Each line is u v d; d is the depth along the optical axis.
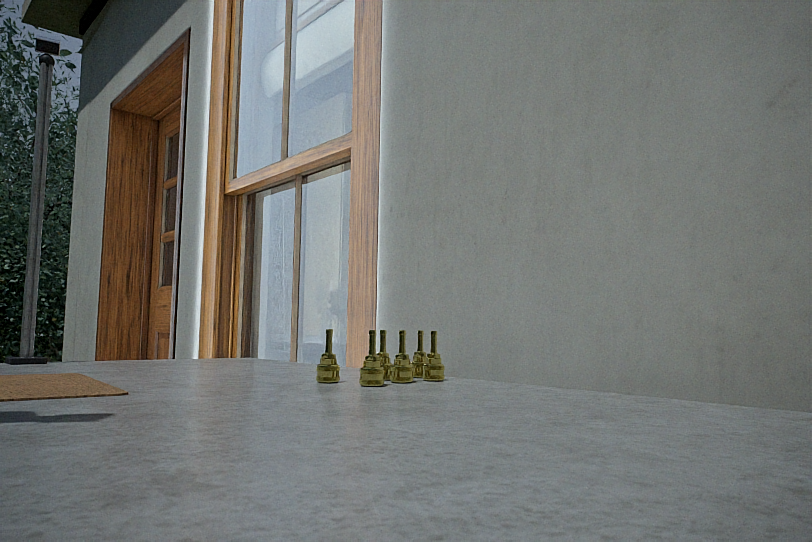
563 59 1.053
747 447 0.428
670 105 0.901
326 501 0.278
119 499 0.277
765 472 0.351
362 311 1.460
